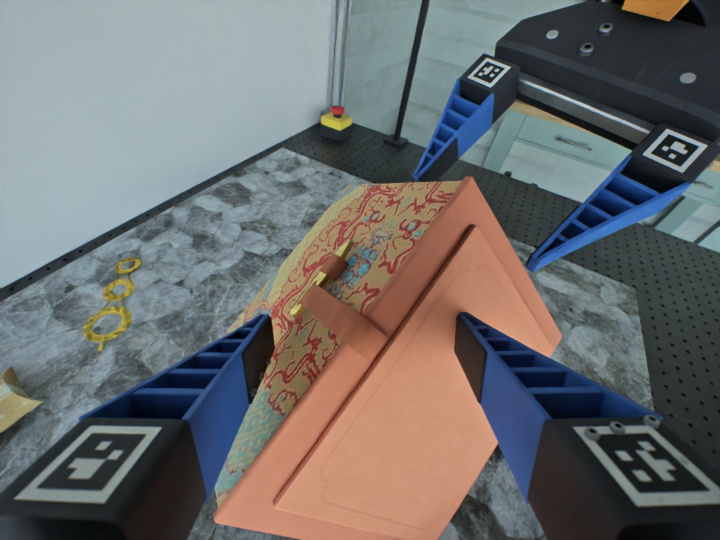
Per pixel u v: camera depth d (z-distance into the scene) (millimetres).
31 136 407
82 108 443
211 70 595
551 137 1364
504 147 1483
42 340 401
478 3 1528
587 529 54
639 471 55
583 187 1794
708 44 137
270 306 170
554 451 64
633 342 513
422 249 115
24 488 54
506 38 177
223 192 673
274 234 597
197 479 73
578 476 57
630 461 57
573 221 141
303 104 888
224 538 290
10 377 355
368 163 841
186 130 604
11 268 449
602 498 51
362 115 1475
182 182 648
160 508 59
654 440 61
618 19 156
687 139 132
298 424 103
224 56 606
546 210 780
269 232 600
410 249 120
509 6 1480
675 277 651
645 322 550
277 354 135
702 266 692
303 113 906
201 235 573
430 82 1866
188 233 572
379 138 963
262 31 658
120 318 437
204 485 76
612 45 152
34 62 378
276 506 102
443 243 120
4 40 348
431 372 128
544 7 1424
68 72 412
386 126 1818
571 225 143
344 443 112
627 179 137
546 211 776
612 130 160
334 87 942
